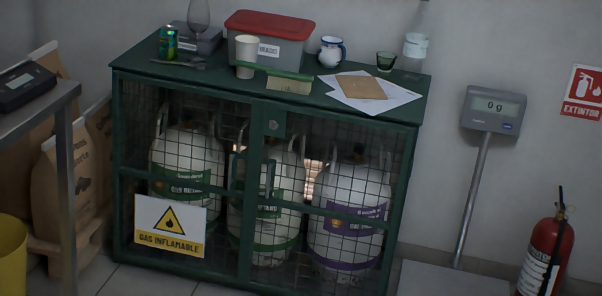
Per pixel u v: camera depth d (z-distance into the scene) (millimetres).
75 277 2527
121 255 2861
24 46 3033
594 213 2898
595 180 2840
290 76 2466
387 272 2663
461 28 2705
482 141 2795
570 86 2706
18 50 2995
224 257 2769
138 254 2862
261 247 2845
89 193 2850
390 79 2705
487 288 2908
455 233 3067
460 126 2866
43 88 2126
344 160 2766
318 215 2603
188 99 3072
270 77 2486
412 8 2713
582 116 2743
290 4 2806
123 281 2821
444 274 2961
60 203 2379
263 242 2835
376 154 2993
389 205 3078
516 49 2694
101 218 2957
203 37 2682
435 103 2848
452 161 2934
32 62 2170
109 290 2764
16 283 2332
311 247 2853
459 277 2954
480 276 2977
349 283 2696
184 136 2809
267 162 2549
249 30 2545
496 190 2946
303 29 2598
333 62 2716
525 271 2836
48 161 2614
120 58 2591
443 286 2887
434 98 2840
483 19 2675
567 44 2648
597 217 2902
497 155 2883
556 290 2826
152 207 2729
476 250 3079
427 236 3101
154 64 2576
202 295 2798
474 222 3027
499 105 2695
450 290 2869
